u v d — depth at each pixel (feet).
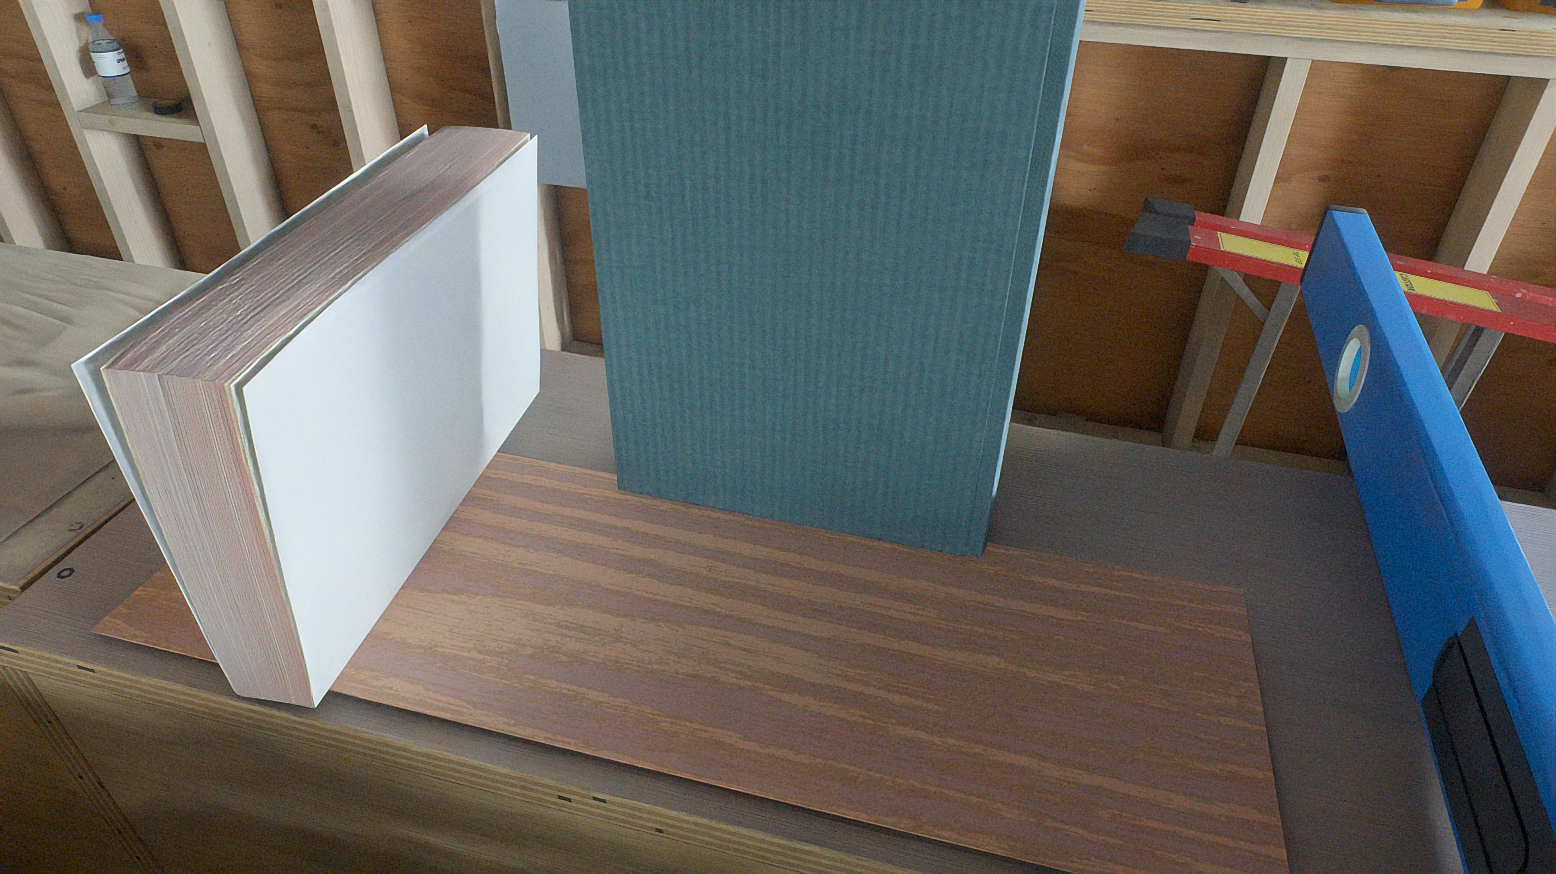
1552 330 4.889
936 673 1.325
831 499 1.519
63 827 1.905
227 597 1.158
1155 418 7.121
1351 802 1.186
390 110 7.274
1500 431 6.520
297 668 1.215
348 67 6.763
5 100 8.214
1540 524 1.593
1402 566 1.415
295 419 1.072
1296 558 1.523
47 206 8.716
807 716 1.263
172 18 6.849
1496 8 5.161
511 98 6.463
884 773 1.196
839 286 1.310
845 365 1.376
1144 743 1.239
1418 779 1.212
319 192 7.921
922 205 1.216
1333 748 1.247
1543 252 5.850
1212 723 1.266
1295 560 1.520
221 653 1.225
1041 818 1.150
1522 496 6.626
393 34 6.982
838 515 1.534
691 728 1.245
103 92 7.716
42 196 8.657
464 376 1.497
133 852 1.694
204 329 1.041
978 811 1.156
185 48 6.957
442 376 1.420
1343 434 1.774
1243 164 5.878
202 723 1.345
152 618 1.380
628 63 1.215
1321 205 6.023
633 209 1.327
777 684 1.305
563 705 1.270
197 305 1.086
